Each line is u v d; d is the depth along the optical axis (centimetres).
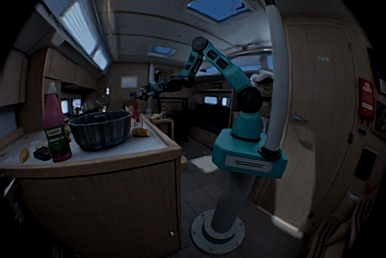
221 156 37.6
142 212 30.6
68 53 52.0
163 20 89.6
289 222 62.2
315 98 50.4
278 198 79.1
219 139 45.3
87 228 18.9
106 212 23.2
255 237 61.9
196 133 293.0
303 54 48.8
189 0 57.5
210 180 148.9
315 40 34.0
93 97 204.8
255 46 130.1
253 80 127.6
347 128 27.7
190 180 147.8
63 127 18.8
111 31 82.4
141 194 29.1
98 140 26.8
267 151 31.4
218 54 46.7
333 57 26.2
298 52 51.9
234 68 44.1
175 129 314.7
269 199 87.5
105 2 33.8
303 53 48.5
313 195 48.9
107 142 28.8
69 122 23.5
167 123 172.6
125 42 129.2
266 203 89.9
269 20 21.1
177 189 36.3
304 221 48.4
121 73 229.0
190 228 78.8
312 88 50.9
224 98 313.2
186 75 59.8
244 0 47.1
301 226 48.9
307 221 45.5
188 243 63.7
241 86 44.4
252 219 82.6
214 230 65.7
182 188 131.8
